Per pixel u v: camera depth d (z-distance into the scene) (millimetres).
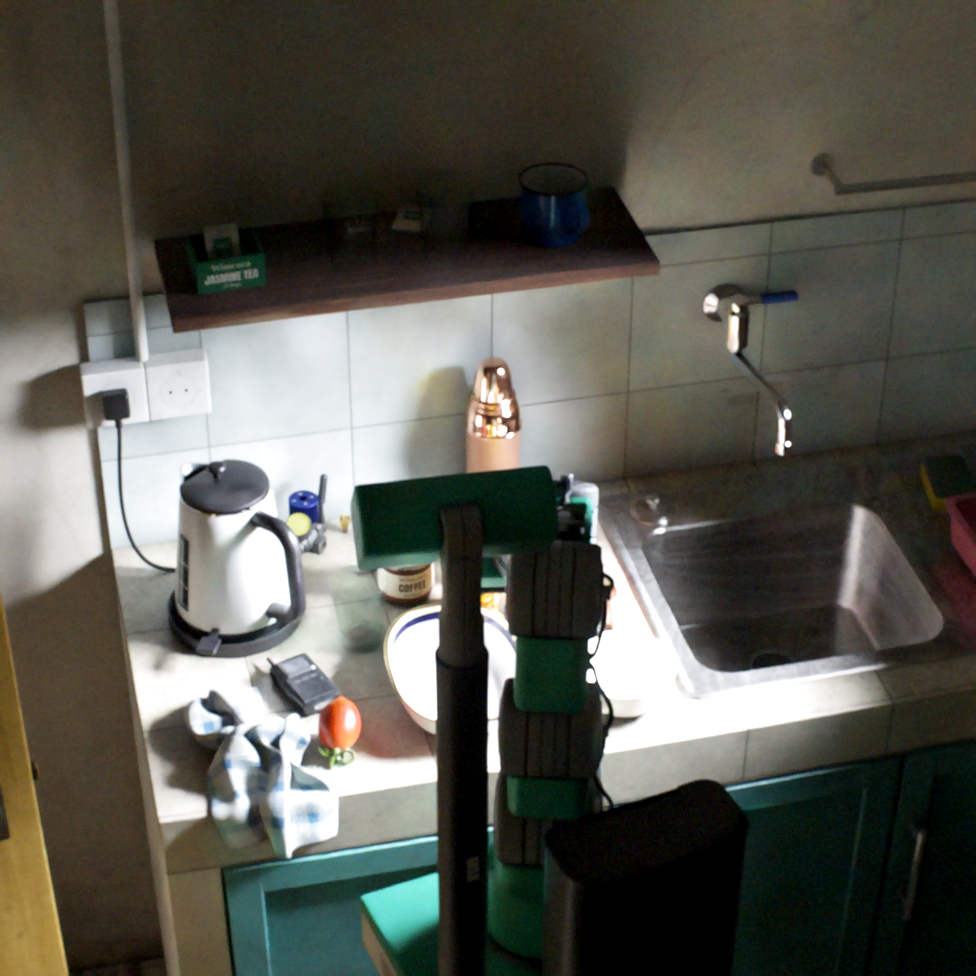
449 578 1993
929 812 3111
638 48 2984
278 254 2939
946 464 3359
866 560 3347
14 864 2660
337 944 2982
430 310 3137
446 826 2170
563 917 2146
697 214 3158
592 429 3322
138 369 3038
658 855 2130
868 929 3216
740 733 2922
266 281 2881
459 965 2280
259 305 2831
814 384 3371
